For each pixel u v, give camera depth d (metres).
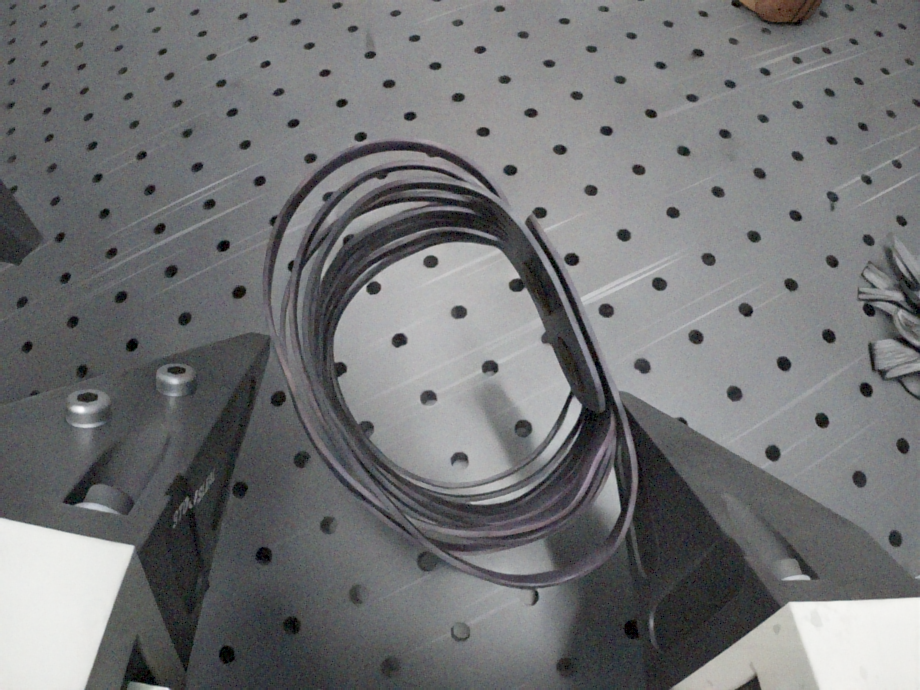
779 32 0.274
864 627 0.061
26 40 0.312
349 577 0.185
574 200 0.236
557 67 0.266
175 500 0.065
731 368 0.205
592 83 0.261
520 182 0.241
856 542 0.081
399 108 0.261
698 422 0.198
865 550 0.079
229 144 0.259
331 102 0.265
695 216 0.230
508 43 0.274
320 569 0.186
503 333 0.215
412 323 0.218
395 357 0.214
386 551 0.188
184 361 0.093
